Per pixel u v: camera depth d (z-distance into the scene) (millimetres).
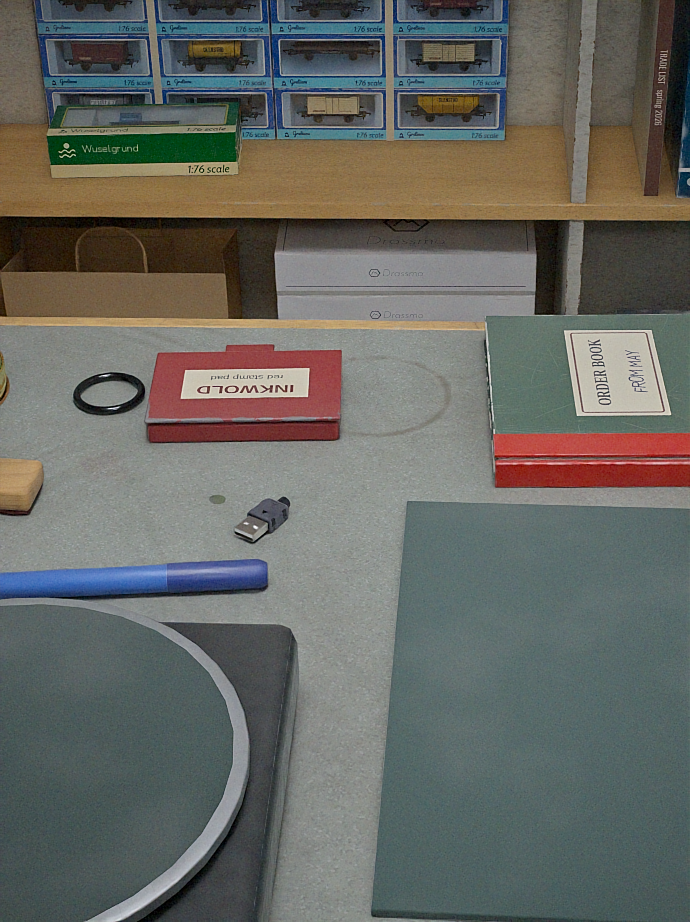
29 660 714
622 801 706
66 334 1039
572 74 2116
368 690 771
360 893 674
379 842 690
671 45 2187
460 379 985
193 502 893
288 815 709
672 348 972
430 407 962
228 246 2333
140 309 2294
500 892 668
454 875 675
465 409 959
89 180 2197
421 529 862
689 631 792
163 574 824
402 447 930
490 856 683
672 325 994
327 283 2252
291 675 730
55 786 654
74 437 946
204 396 947
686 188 2108
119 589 824
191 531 872
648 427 907
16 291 2290
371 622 809
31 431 952
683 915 656
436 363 1001
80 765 663
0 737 677
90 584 823
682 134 2069
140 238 2373
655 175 2105
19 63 2301
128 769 660
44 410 969
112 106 2241
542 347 977
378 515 879
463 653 784
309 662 787
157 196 2154
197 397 946
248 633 743
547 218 2120
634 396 931
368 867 685
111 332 1039
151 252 2384
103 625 732
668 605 808
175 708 688
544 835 691
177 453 930
